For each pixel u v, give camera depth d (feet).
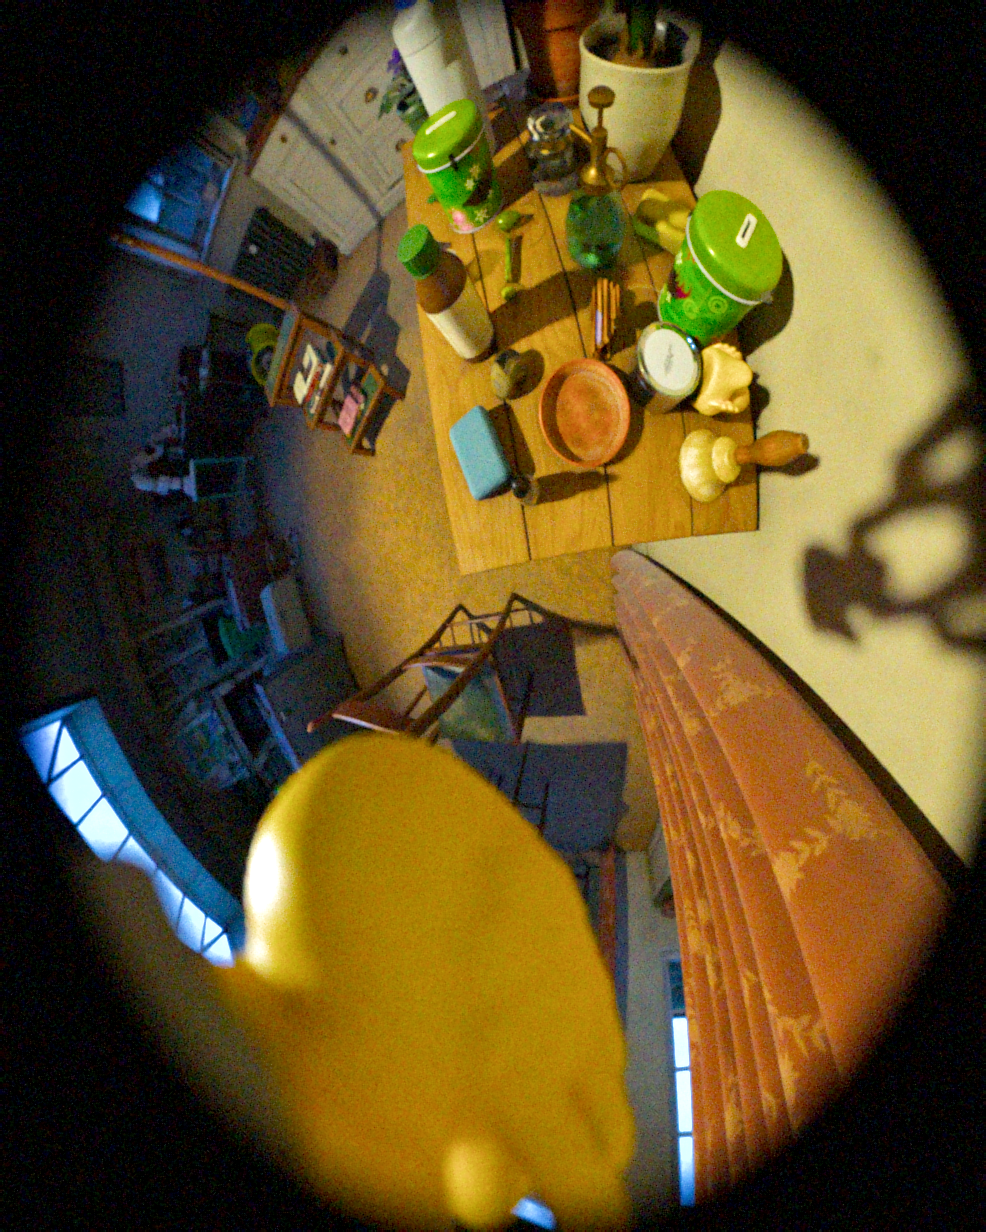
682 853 0.817
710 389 0.463
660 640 1.533
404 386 3.198
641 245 0.429
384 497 3.996
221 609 6.890
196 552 3.173
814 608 0.412
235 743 7.021
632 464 0.790
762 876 0.279
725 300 0.276
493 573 3.850
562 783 4.967
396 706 5.868
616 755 4.290
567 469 0.876
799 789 0.265
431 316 0.512
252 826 7.664
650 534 0.851
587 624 3.652
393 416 3.430
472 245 0.591
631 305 0.559
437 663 2.243
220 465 4.725
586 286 0.579
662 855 3.965
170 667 4.369
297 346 1.680
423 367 3.016
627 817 4.836
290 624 5.199
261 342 2.389
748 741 0.482
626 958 2.951
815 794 0.220
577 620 3.681
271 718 3.791
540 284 0.623
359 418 2.941
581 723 4.272
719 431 0.616
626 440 0.767
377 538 4.335
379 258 2.284
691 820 0.746
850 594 0.253
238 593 4.524
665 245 0.374
